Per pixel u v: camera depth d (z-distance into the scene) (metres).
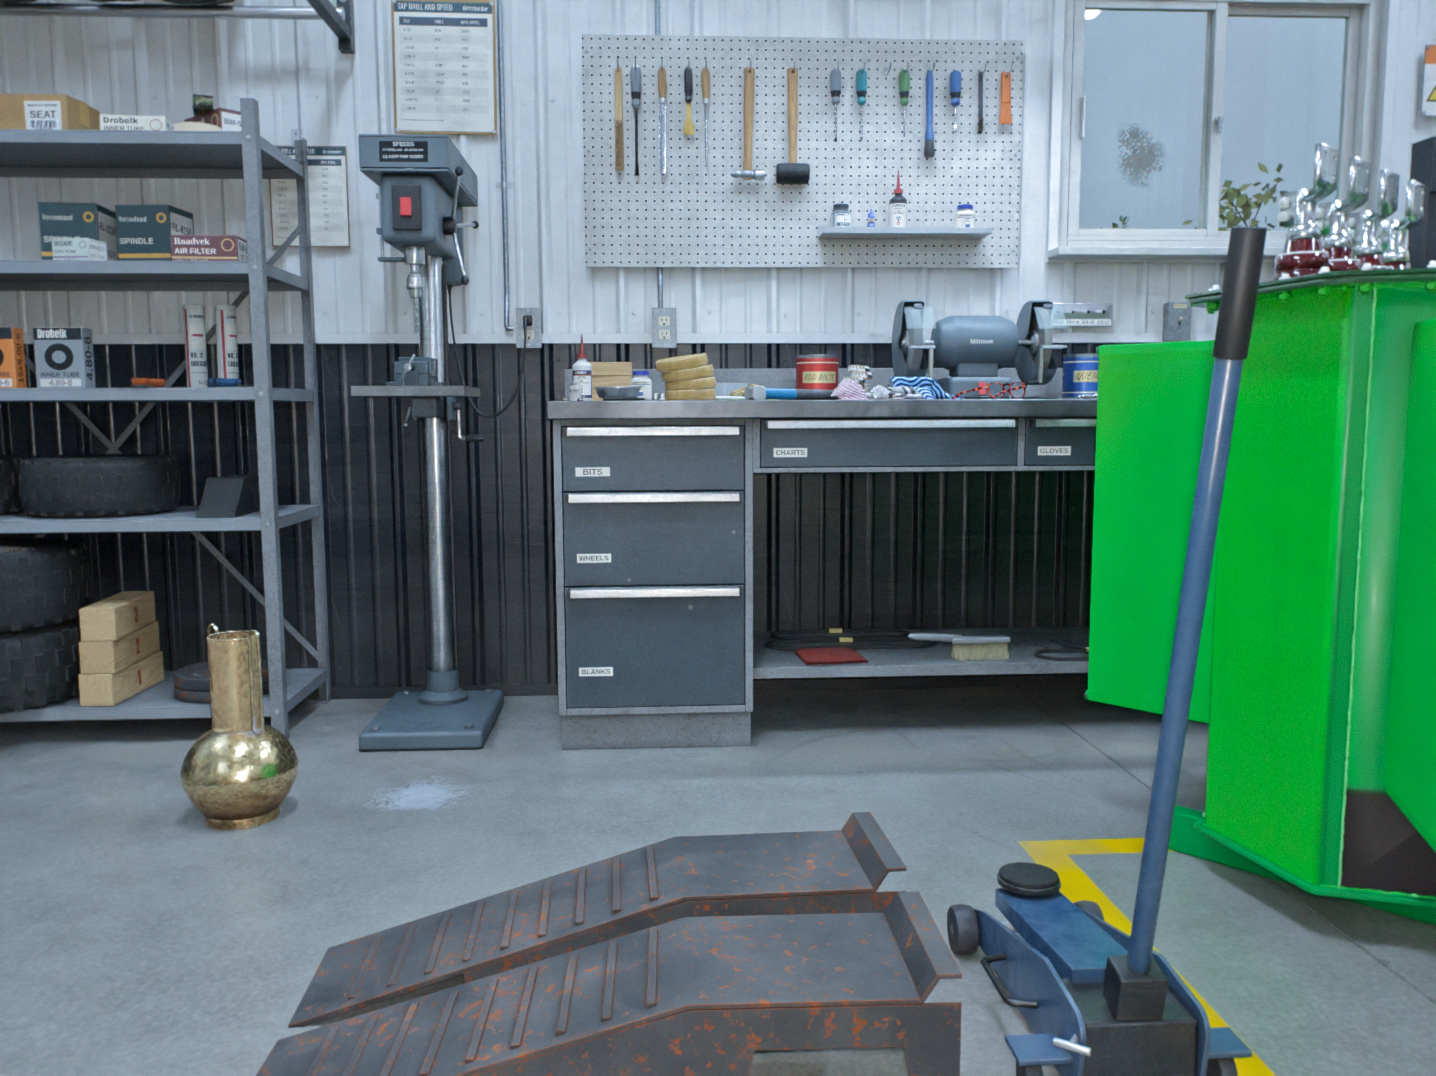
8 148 3.043
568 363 3.456
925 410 2.863
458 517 3.489
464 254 3.383
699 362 2.886
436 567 3.229
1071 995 1.482
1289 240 2.079
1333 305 1.812
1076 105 3.473
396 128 3.326
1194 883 2.120
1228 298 1.157
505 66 3.348
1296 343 1.894
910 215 3.427
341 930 1.944
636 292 3.444
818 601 3.583
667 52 3.333
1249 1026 1.629
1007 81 3.377
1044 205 3.484
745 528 2.906
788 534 3.554
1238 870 2.179
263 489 2.984
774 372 3.456
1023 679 3.630
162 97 3.303
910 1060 1.385
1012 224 3.448
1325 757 1.865
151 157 3.158
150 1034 1.622
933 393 3.041
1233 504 2.059
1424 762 1.640
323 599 3.438
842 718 3.266
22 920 1.988
